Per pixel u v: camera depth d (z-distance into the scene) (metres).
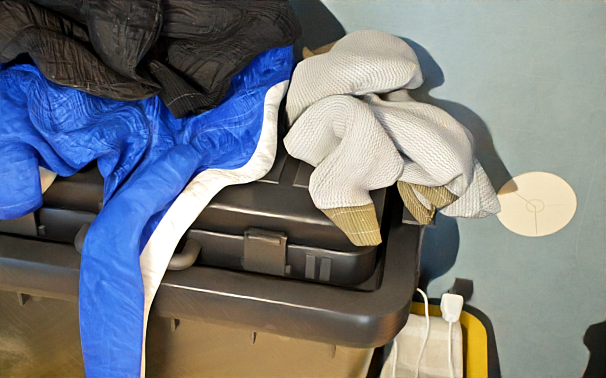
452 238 1.296
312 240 0.749
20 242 0.791
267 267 0.764
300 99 0.810
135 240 0.703
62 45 0.718
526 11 1.061
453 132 0.841
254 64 0.841
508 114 1.151
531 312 1.354
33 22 0.725
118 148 0.725
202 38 0.793
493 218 1.259
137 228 0.703
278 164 0.805
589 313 1.333
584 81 1.102
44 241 0.811
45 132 0.698
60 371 0.915
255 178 0.771
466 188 0.868
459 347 1.117
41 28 0.722
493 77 1.123
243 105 0.790
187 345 0.841
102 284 0.737
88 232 0.736
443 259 1.324
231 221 0.753
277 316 0.751
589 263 1.275
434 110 0.858
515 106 1.142
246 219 0.748
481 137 1.181
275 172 0.793
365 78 0.835
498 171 1.208
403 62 0.865
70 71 0.721
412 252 0.814
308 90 0.815
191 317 0.779
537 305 1.343
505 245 1.285
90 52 0.741
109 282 0.732
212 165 0.761
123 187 0.736
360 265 0.762
